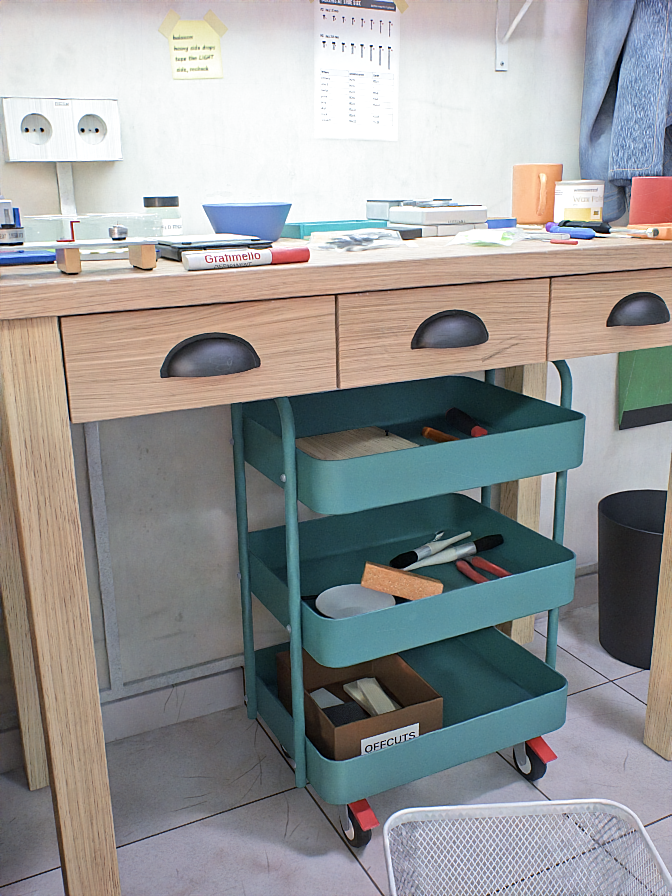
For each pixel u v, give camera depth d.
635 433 1.837
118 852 1.216
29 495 0.828
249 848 1.219
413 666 1.484
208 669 1.505
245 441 1.231
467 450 1.101
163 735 1.472
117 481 1.361
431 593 1.208
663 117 1.414
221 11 1.254
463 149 1.485
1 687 1.362
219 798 1.319
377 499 1.058
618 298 1.092
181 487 1.411
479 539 1.381
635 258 1.059
